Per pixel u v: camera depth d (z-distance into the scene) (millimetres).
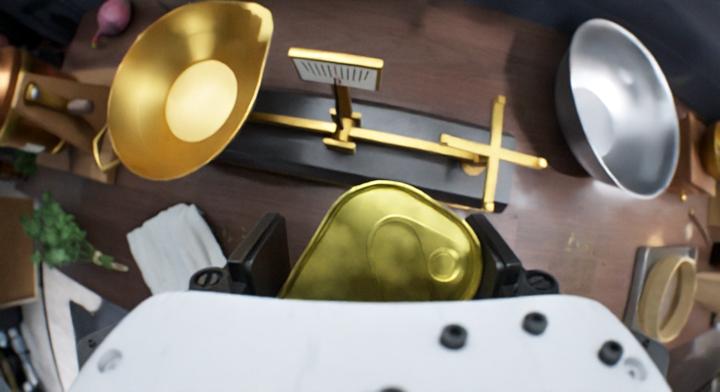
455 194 318
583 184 373
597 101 380
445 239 92
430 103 381
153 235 360
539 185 373
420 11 392
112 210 370
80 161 350
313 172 326
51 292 1218
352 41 388
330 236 98
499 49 388
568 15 340
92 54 392
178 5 396
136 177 374
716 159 229
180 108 258
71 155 351
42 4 309
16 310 1112
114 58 390
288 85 383
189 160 239
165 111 258
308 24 390
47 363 1162
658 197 372
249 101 243
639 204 371
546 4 337
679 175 312
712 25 164
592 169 303
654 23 253
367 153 319
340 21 390
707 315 347
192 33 245
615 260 364
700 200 371
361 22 390
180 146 247
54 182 373
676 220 368
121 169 375
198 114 258
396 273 95
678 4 187
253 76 244
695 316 349
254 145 320
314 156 319
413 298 94
